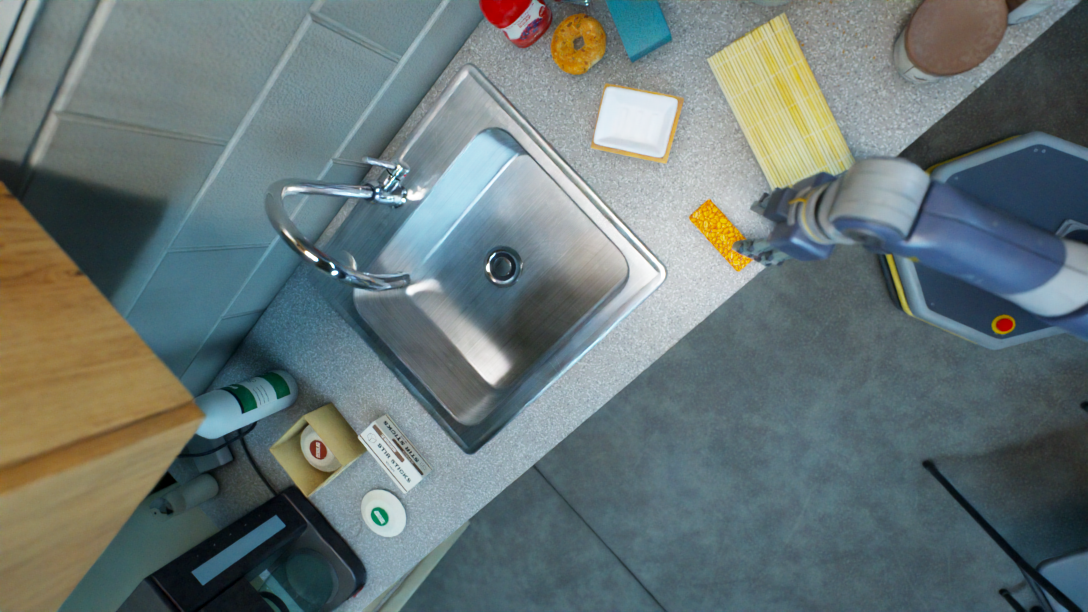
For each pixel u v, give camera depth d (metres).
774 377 1.754
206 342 1.077
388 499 1.139
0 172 0.531
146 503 1.367
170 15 0.528
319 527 1.187
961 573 1.717
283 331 1.141
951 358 1.599
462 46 0.909
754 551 1.896
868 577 1.803
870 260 1.605
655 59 0.829
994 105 1.445
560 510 2.082
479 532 2.210
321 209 0.998
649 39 0.798
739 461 1.845
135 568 1.259
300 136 0.800
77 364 0.431
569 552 2.109
